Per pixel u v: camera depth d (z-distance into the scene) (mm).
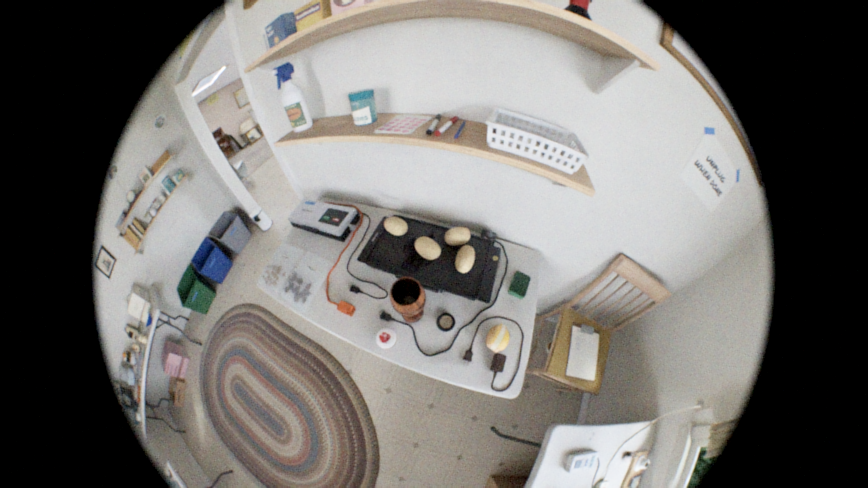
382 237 746
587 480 303
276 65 261
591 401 945
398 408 1083
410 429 1014
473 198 708
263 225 1755
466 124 432
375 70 366
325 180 869
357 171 763
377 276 725
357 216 829
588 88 239
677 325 478
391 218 717
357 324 635
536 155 338
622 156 329
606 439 382
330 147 671
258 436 809
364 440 950
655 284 526
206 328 1195
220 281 1443
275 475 652
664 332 562
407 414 1065
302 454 822
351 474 800
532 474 384
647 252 514
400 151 622
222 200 1507
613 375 859
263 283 700
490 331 591
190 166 855
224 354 1103
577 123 334
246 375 1057
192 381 852
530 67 265
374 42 282
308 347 1244
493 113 346
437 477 834
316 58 317
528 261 764
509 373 558
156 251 670
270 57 192
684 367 339
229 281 1491
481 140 380
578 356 818
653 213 387
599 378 746
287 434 884
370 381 1165
